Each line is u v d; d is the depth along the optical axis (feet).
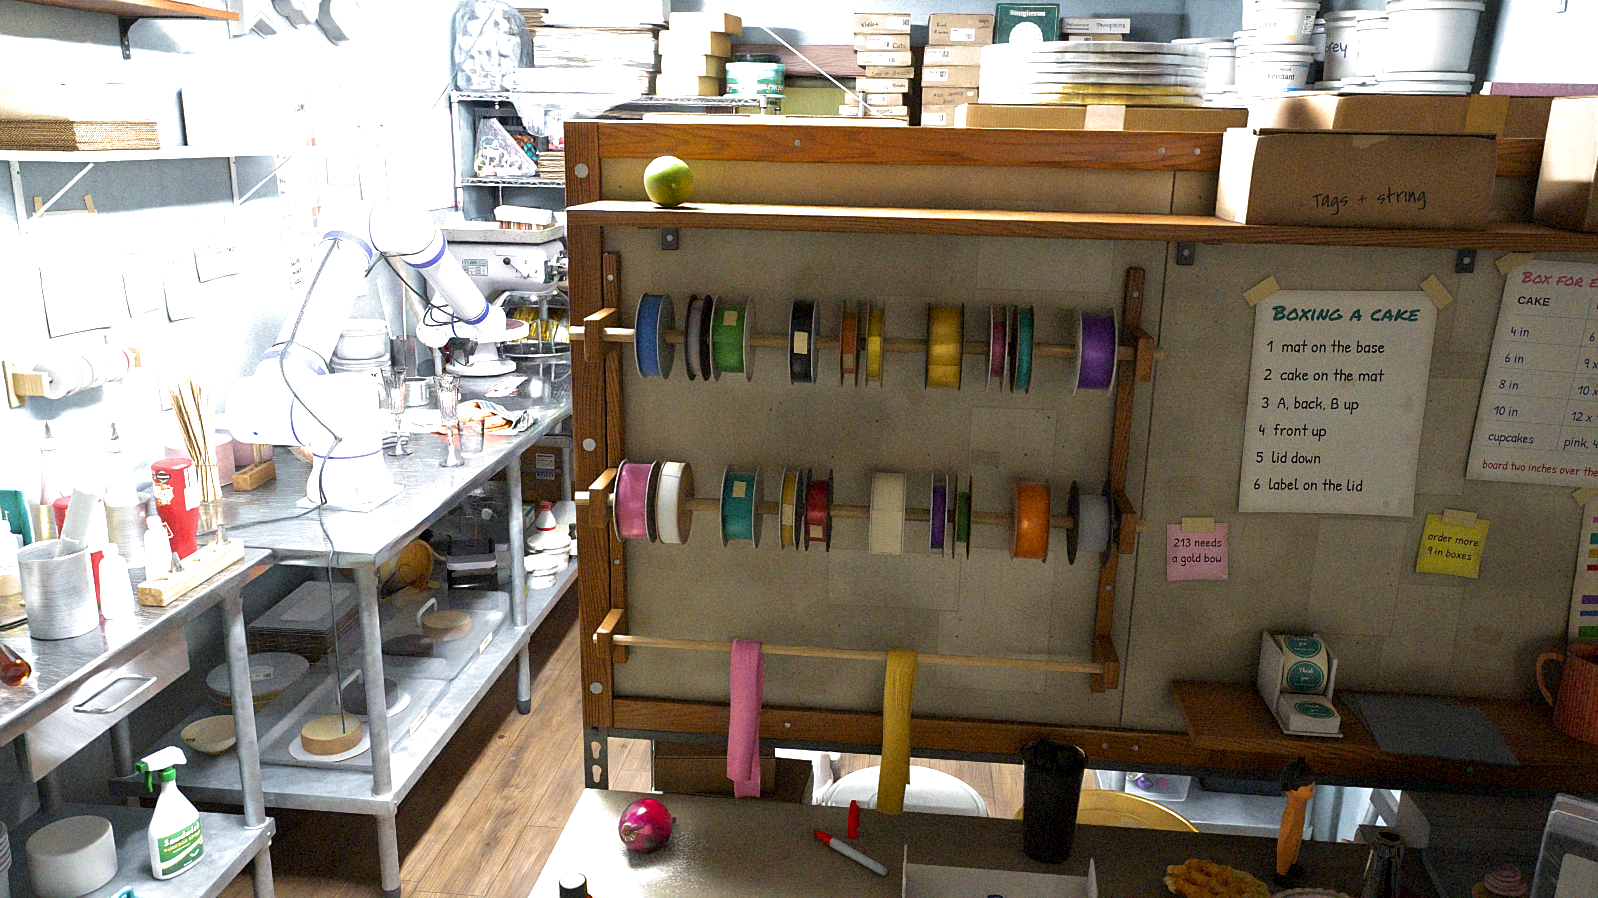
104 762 9.920
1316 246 4.711
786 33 17.342
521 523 12.031
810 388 5.065
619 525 4.843
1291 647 4.912
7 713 6.070
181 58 10.521
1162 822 6.703
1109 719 5.325
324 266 10.054
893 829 5.359
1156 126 5.071
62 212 9.138
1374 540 4.995
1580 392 4.747
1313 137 4.124
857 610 5.309
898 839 5.284
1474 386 4.791
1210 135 4.600
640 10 15.988
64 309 9.196
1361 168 4.139
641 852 5.083
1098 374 4.501
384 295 14.735
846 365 4.619
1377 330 4.767
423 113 15.603
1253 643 5.165
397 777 9.446
